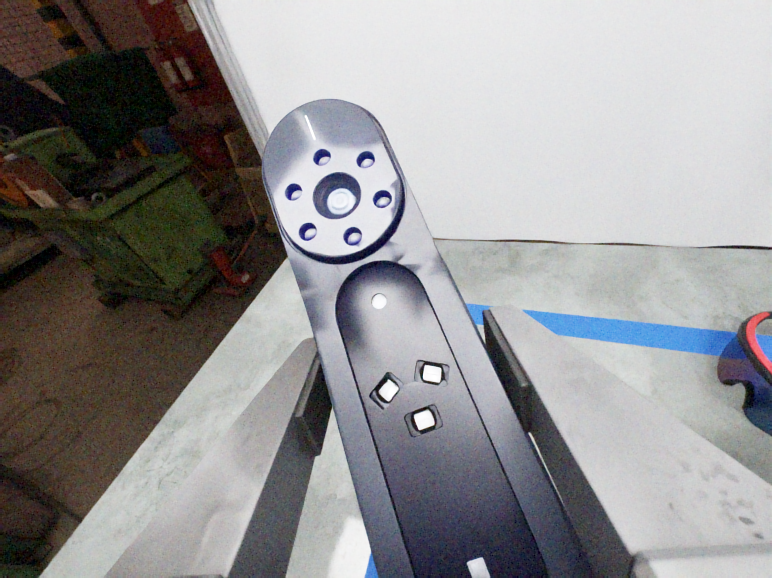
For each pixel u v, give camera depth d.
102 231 1.552
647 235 0.441
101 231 1.556
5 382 1.782
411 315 0.081
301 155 0.092
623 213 0.430
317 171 0.090
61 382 1.690
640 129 0.356
